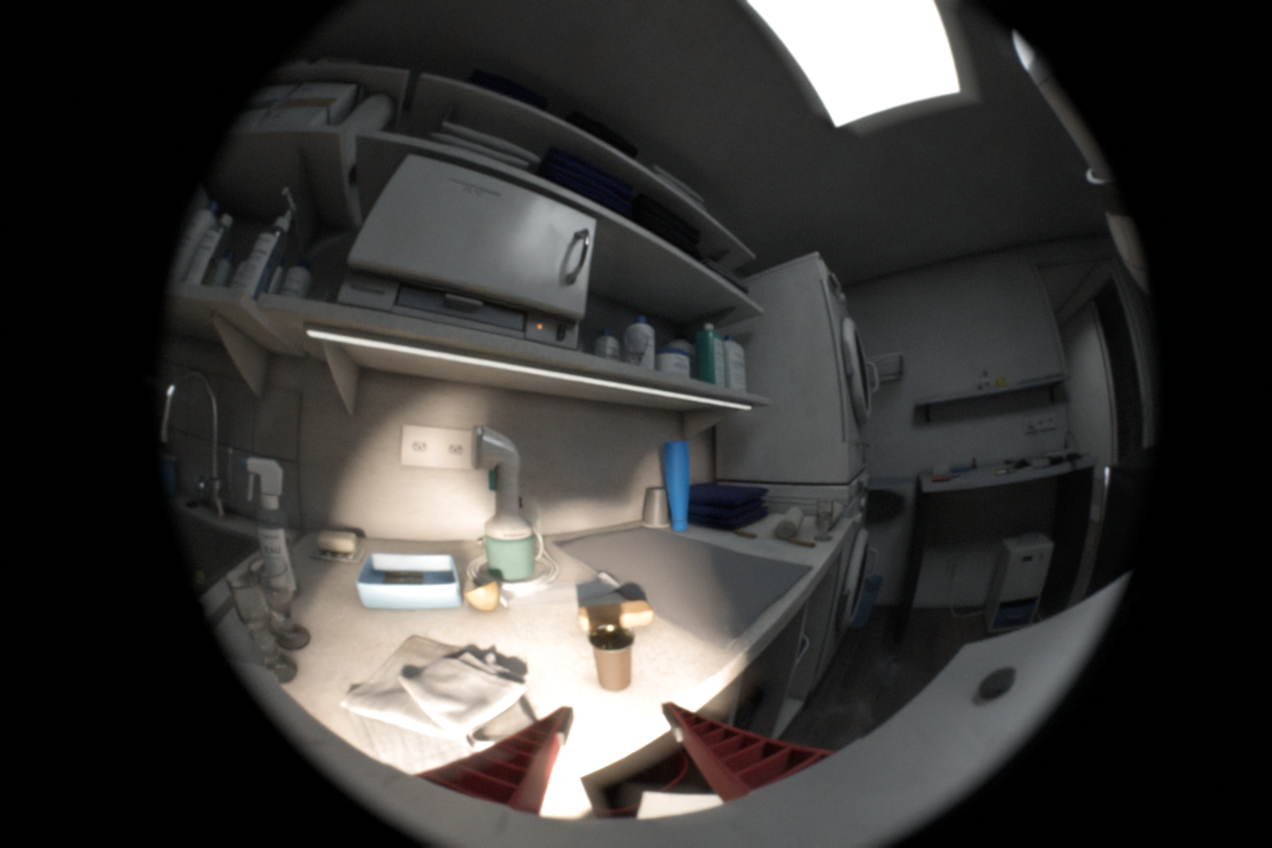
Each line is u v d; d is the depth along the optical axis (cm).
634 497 89.4
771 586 38.3
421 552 39.4
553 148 48.7
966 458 97.6
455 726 7.2
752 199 106.4
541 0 19.7
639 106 63.8
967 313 101.1
